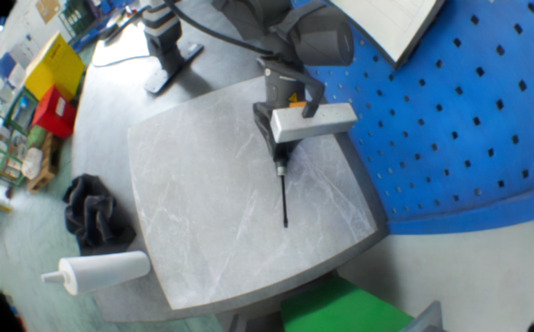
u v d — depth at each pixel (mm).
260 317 606
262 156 362
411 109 209
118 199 315
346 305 275
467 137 136
